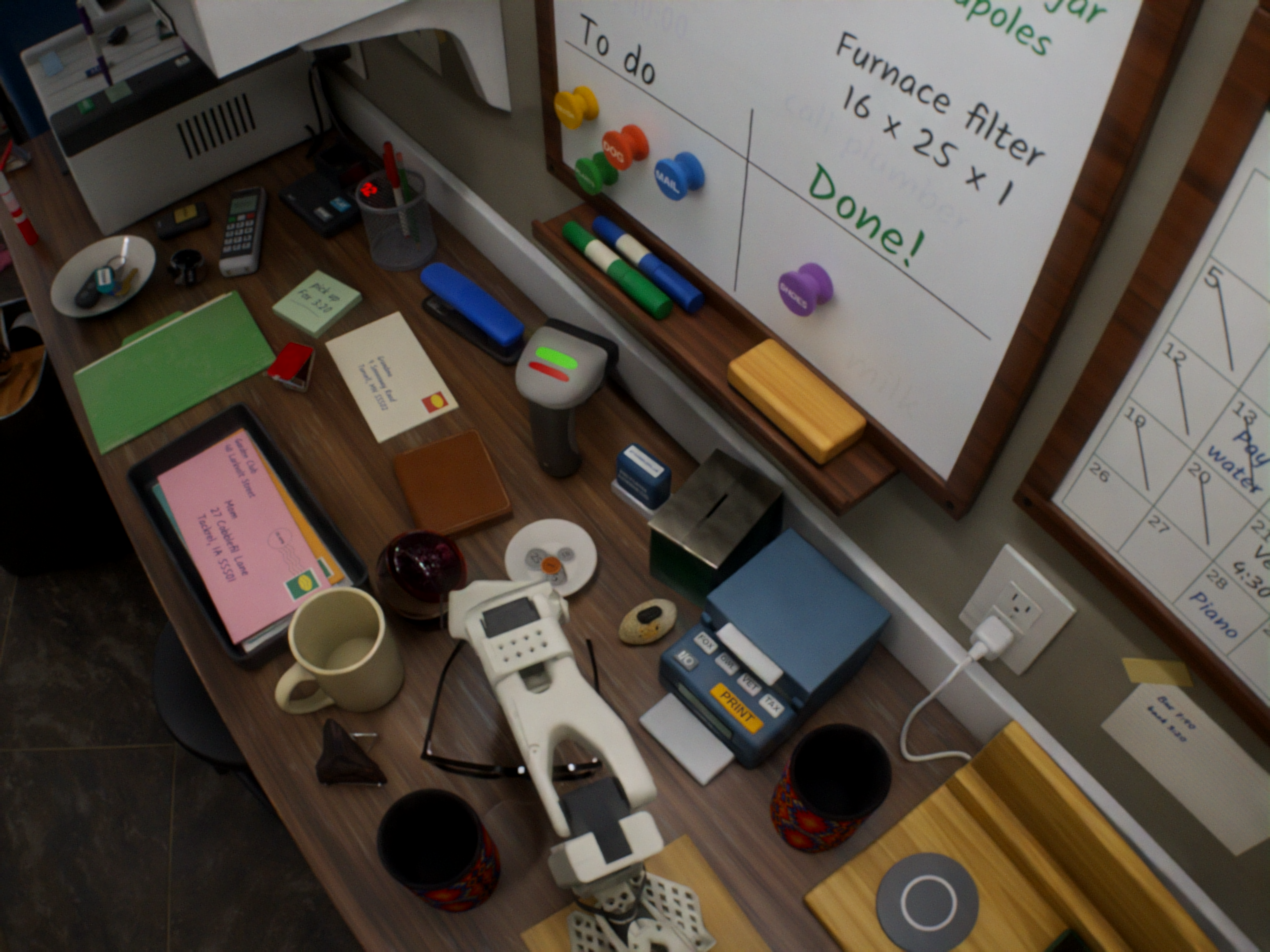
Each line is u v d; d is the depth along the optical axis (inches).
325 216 44.92
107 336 42.08
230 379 40.10
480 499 35.77
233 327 41.91
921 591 30.19
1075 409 19.77
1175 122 14.65
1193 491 18.18
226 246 43.94
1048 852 27.55
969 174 19.04
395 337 41.36
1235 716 20.50
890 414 26.00
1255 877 22.21
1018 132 17.33
